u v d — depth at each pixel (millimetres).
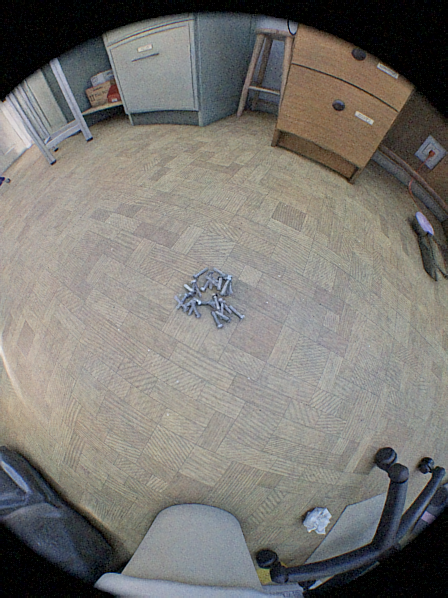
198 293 308
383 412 251
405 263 349
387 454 194
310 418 259
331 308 310
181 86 317
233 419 262
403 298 319
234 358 288
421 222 337
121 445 243
